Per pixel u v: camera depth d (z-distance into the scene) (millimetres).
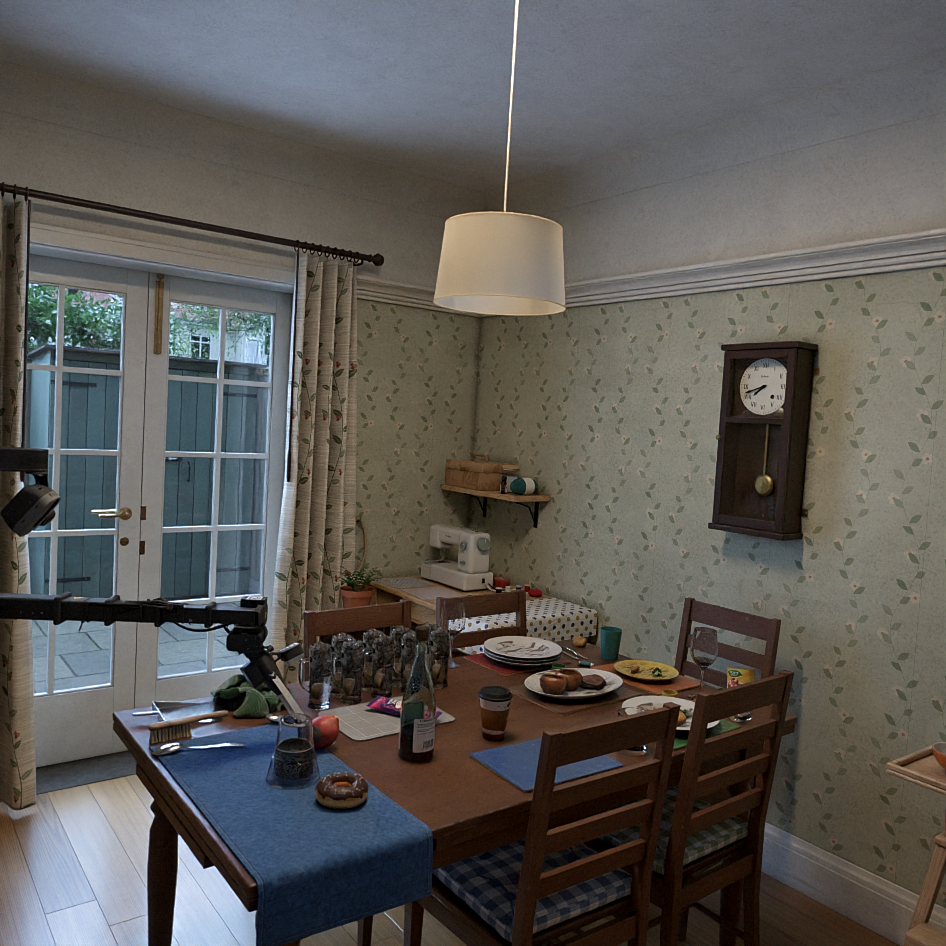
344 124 3191
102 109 3057
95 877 2604
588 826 1693
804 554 2776
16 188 2821
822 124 2729
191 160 3296
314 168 3597
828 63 2445
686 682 2521
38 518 1791
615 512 3470
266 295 3767
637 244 3389
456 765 1830
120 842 2820
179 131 3235
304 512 3564
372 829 1516
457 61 2576
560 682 2284
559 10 2225
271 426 3833
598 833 1717
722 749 1956
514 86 2741
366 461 3896
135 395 3454
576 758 1626
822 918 2609
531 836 1610
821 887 2693
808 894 2730
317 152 3529
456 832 1578
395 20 2333
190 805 1576
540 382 3861
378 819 1555
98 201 3101
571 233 3705
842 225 2682
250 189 3452
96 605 1693
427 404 4081
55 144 2999
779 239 2865
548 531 3804
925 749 2035
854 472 2640
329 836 1481
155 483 3533
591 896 1796
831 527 2700
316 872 1385
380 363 3900
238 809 1563
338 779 1636
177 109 3127
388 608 2607
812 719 2746
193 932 2360
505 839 1752
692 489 3151
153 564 3555
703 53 2427
